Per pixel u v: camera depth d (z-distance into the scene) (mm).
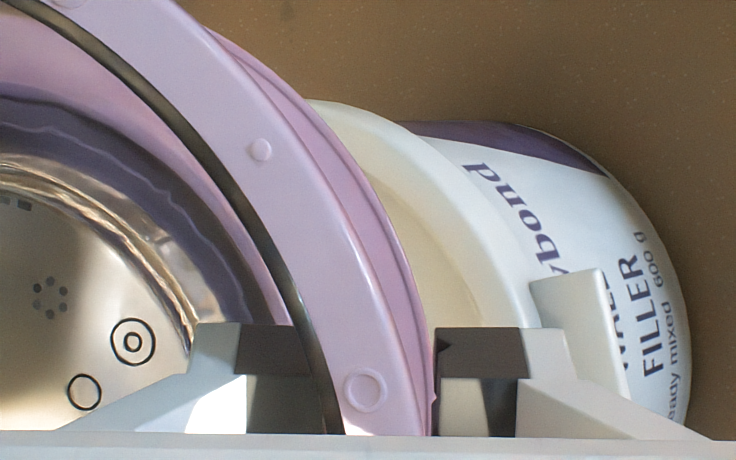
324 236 177
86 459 147
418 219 310
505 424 189
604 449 151
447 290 309
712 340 357
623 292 337
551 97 373
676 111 356
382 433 178
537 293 301
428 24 390
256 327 199
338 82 407
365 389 178
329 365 179
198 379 185
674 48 355
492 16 380
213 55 177
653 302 346
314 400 188
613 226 346
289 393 188
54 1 182
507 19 378
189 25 178
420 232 311
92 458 147
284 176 177
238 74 177
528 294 302
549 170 347
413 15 392
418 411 178
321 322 178
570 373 188
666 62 356
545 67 373
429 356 233
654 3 356
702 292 357
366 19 400
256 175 178
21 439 151
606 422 175
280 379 187
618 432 173
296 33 413
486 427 189
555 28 371
